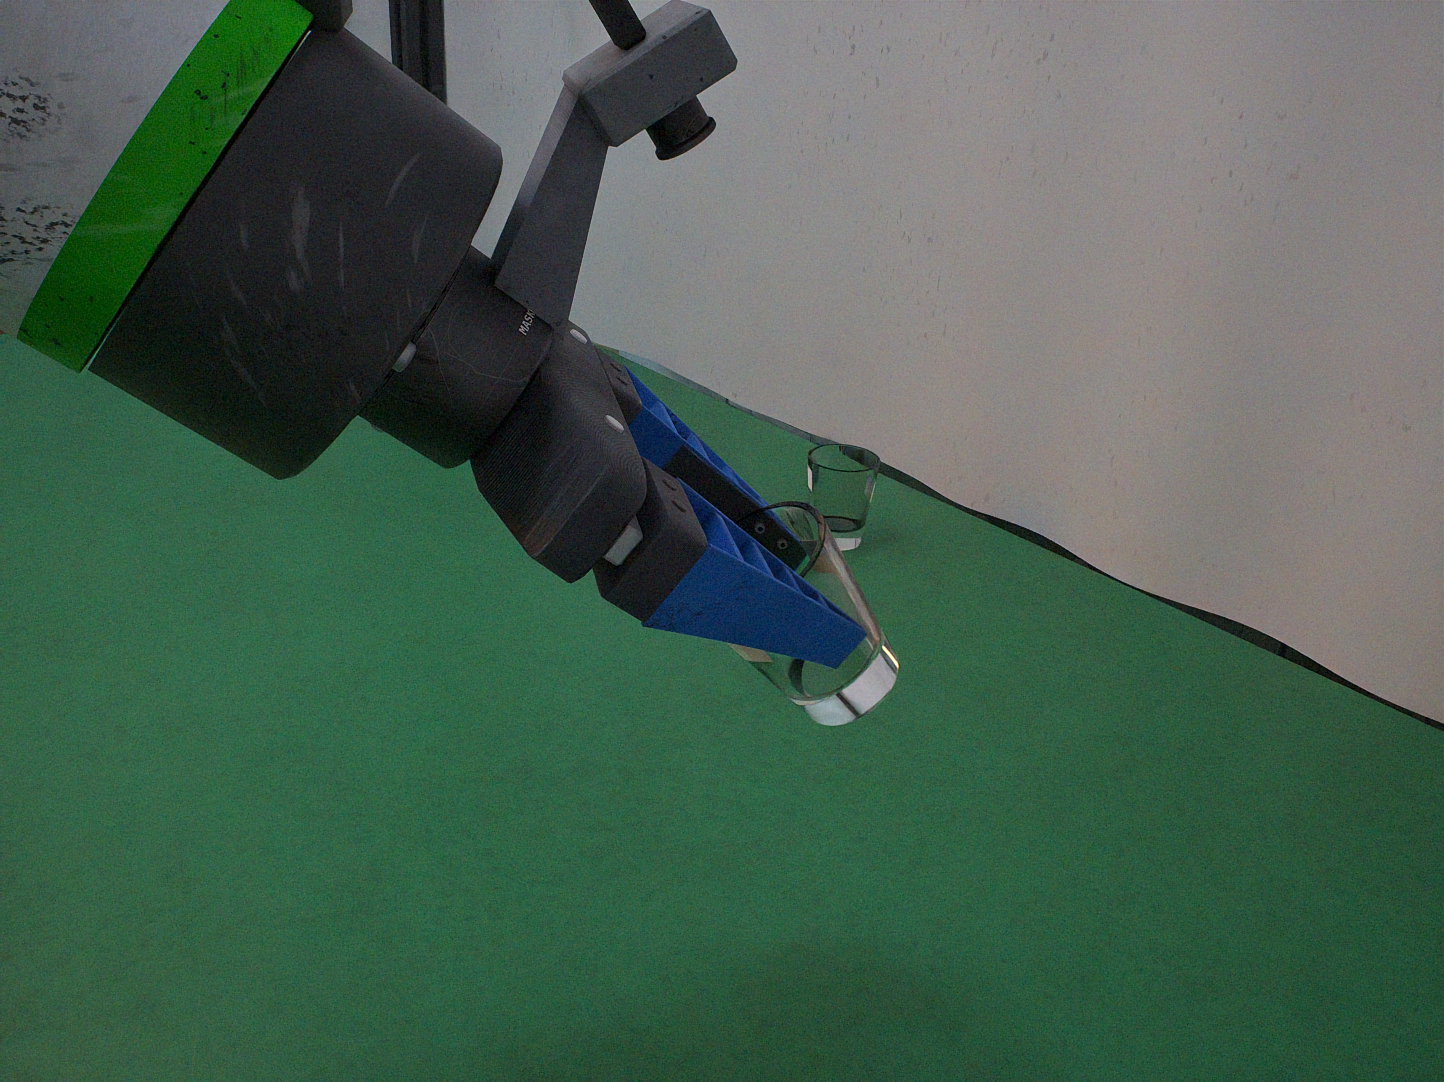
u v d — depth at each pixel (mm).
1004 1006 467
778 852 541
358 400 264
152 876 506
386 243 255
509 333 296
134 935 475
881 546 822
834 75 883
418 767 582
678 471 371
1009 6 756
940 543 830
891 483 919
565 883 516
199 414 271
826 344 964
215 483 858
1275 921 515
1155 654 712
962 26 794
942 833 558
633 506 275
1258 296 681
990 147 794
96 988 450
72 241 235
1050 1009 466
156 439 924
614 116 279
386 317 258
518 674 659
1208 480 733
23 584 717
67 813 538
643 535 284
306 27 254
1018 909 515
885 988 473
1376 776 613
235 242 243
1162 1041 454
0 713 601
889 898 518
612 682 657
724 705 643
